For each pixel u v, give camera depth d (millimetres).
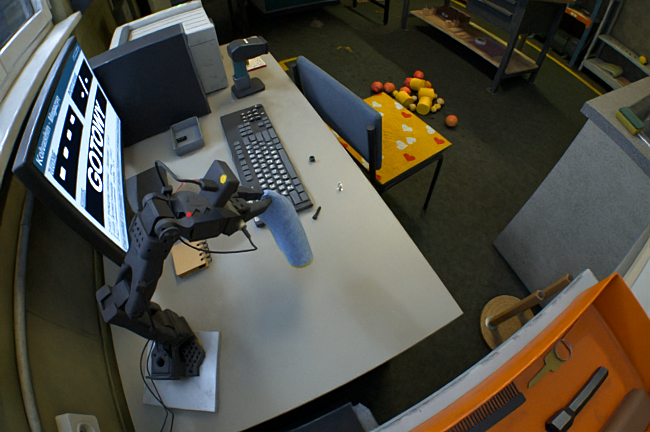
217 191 283
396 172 1107
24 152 260
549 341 239
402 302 587
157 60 690
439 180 1727
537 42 3081
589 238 933
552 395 258
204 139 846
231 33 2886
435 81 2338
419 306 582
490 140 1946
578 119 2181
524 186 1720
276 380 496
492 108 2164
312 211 707
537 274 1253
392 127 1251
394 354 528
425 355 1184
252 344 532
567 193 970
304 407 1059
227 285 598
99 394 397
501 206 1630
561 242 1068
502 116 2112
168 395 450
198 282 599
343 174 772
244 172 742
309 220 693
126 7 1122
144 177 742
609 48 2532
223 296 584
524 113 2157
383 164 1129
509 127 2041
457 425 249
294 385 493
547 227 1116
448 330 1244
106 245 426
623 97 827
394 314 573
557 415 231
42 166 292
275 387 489
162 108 806
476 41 2432
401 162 1137
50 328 355
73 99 439
